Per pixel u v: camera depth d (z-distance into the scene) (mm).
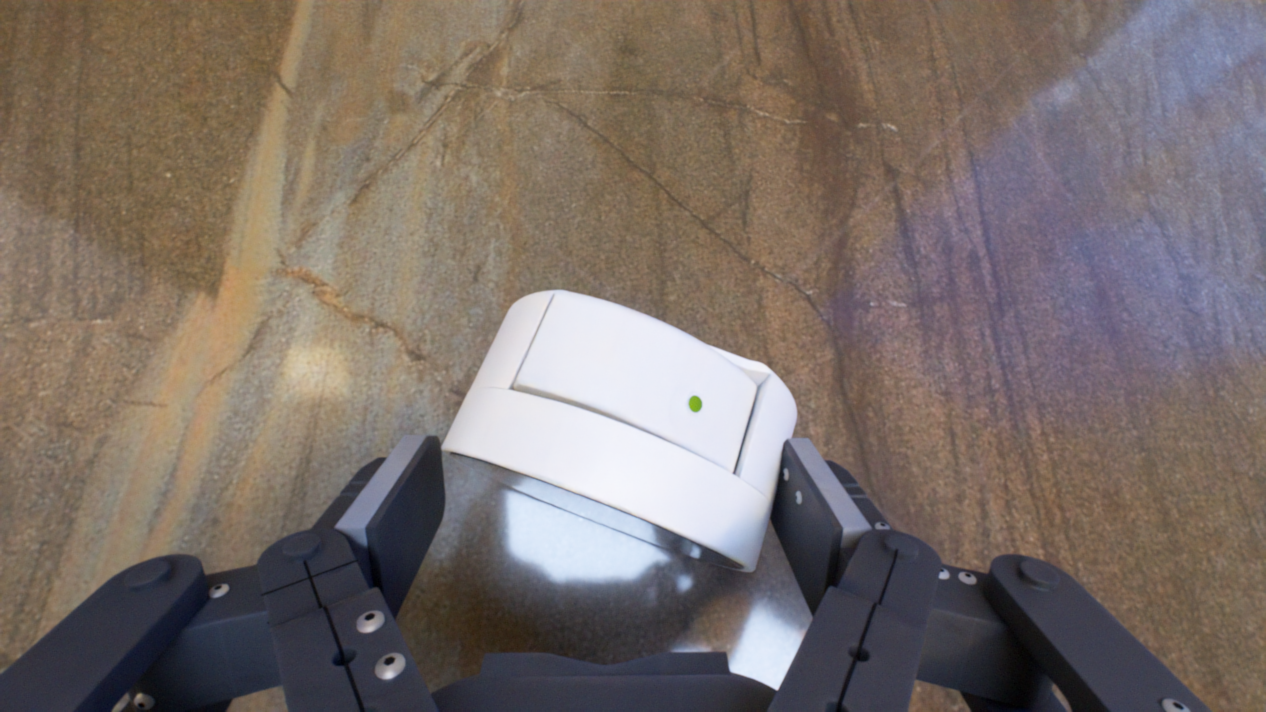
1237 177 243
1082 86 253
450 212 210
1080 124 246
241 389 184
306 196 208
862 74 246
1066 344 211
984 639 85
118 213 201
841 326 207
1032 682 85
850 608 72
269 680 86
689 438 111
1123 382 208
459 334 195
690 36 246
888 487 189
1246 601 185
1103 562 186
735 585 176
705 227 216
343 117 220
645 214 216
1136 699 67
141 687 80
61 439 175
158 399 181
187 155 210
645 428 108
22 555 165
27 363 182
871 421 196
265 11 234
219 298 193
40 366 182
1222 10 275
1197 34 269
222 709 87
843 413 196
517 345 122
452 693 66
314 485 176
